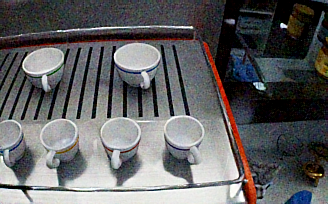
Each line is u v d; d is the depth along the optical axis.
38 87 0.547
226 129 0.522
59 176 0.429
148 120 0.527
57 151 0.406
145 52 0.603
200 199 0.418
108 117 0.526
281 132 1.115
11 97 0.550
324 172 0.951
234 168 0.460
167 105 0.557
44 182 0.418
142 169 0.452
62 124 0.450
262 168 0.787
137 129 0.444
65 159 0.431
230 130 0.456
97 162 0.455
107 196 0.412
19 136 0.413
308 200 0.894
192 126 0.471
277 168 0.774
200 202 0.414
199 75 0.629
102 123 0.516
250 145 1.082
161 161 0.465
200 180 0.442
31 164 0.439
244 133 1.089
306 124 1.096
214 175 0.450
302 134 1.133
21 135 0.419
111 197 0.412
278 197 0.916
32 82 0.534
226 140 0.503
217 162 0.468
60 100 0.552
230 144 0.497
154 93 0.579
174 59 0.667
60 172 0.435
